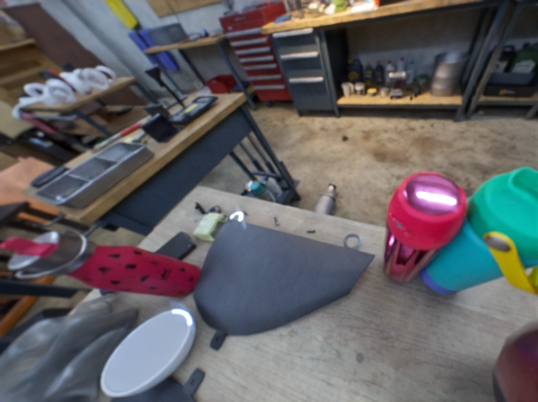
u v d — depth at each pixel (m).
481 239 0.143
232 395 0.251
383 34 1.862
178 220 0.476
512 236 0.118
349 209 1.324
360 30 1.896
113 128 1.460
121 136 0.706
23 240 0.186
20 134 2.024
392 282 0.306
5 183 1.721
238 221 0.401
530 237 0.112
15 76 1.489
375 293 0.300
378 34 1.875
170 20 2.462
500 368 0.154
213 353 0.284
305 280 0.290
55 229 1.718
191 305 0.335
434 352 0.245
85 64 2.323
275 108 2.611
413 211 0.133
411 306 0.281
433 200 0.132
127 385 0.225
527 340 0.140
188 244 0.406
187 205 0.506
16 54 1.478
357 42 1.989
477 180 1.303
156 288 0.292
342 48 1.981
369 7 1.300
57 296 0.656
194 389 0.257
